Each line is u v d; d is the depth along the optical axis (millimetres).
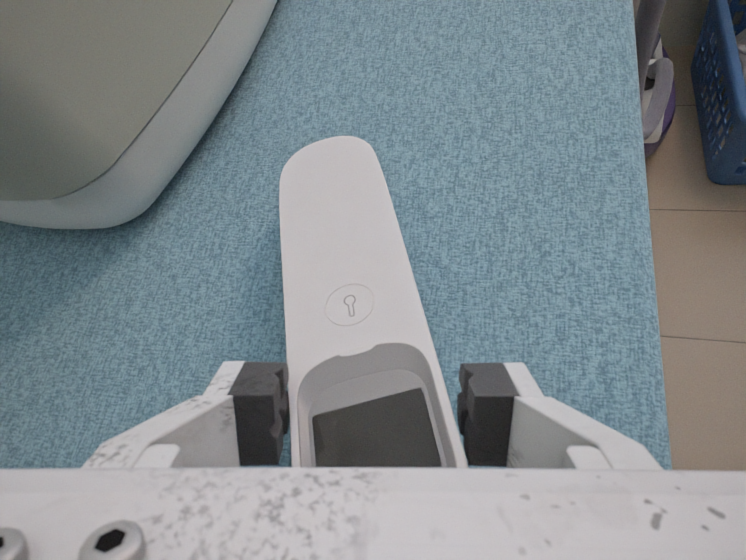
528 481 63
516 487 62
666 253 1035
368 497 60
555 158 178
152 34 165
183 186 205
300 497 60
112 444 81
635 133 177
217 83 198
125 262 194
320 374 118
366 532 55
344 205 153
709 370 926
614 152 174
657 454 133
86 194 170
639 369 142
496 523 56
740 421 883
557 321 153
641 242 159
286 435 153
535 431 94
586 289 155
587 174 172
